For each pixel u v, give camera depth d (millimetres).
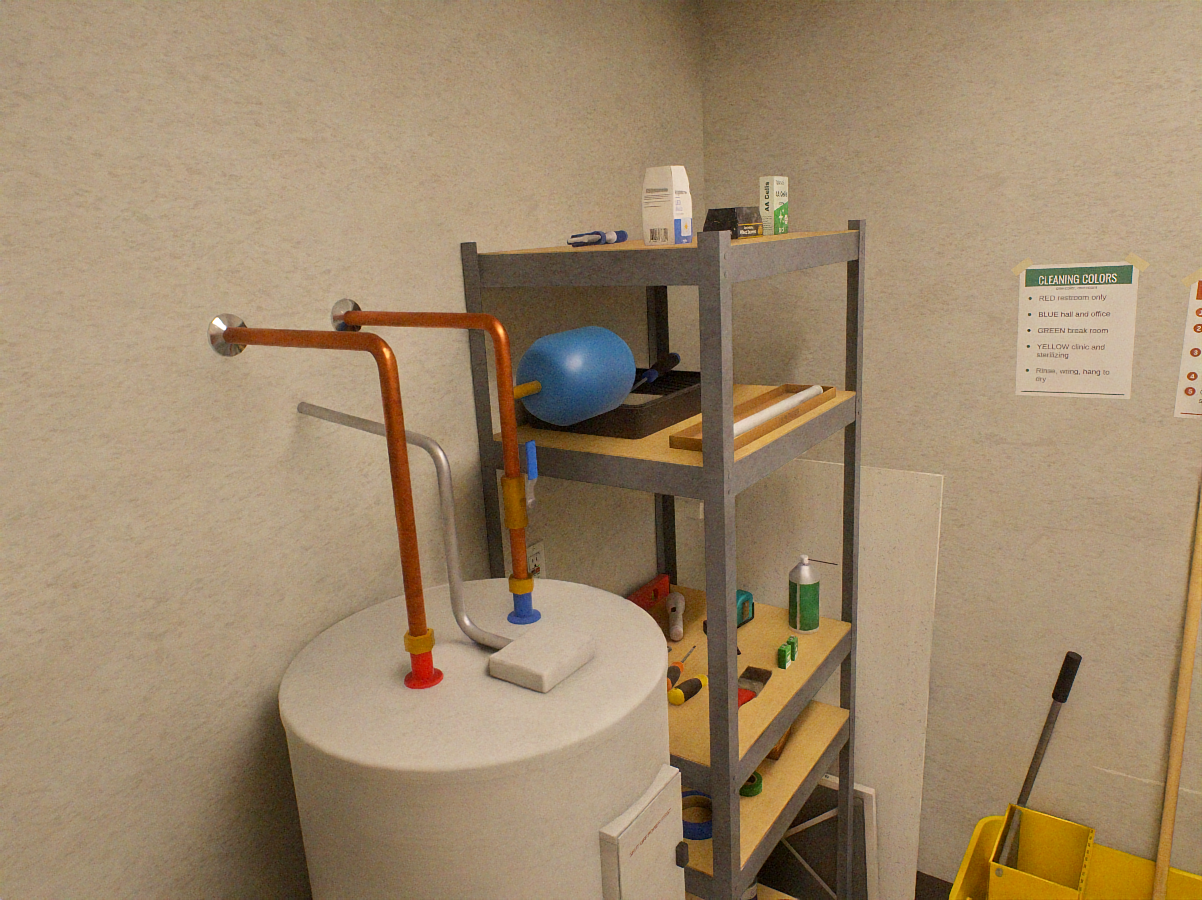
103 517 1055
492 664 1086
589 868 1020
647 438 1520
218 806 1225
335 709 1042
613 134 1855
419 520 1493
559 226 1733
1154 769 1921
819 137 2012
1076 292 1790
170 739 1155
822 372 2141
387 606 1324
